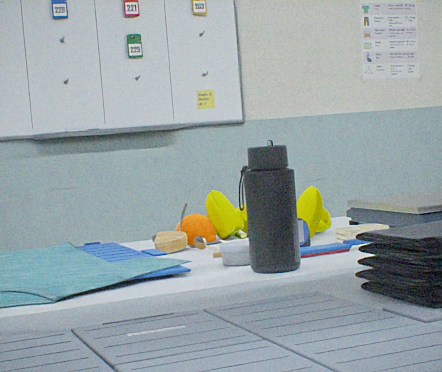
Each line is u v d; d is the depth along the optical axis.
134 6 3.650
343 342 1.019
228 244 1.786
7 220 3.533
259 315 1.203
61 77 3.570
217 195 2.213
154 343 1.088
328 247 1.813
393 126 4.137
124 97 3.664
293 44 3.941
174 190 3.773
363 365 0.917
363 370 0.898
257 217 1.623
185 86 3.755
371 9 4.071
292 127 3.956
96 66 3.618
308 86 3.975
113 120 3.652
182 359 1.000
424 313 1.122
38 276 1.695
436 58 4.205
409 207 1.990
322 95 4.001
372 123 4.097
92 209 3.652
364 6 4.058
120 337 1.136
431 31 4.189
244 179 1.645
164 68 3.720
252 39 3.871
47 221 3.589
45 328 1.300
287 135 3.949
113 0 3.632
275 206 1.613
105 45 3.628
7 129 3.503
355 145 4.071
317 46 3.983
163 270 1.677
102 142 3.656
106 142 3.662
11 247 3.543
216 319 1.199
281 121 3.936
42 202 3.579
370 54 4.079
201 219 2.161
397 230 1.383
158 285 1.599
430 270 1.237
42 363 1.032
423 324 1.076
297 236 1.644
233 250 1.744
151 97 3.705
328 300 1.265
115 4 3.635
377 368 0.901
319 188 4.015
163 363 0.986
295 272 1.622
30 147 3.554
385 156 4.129
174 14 3.726
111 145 3.670
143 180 3.724
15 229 3.546
